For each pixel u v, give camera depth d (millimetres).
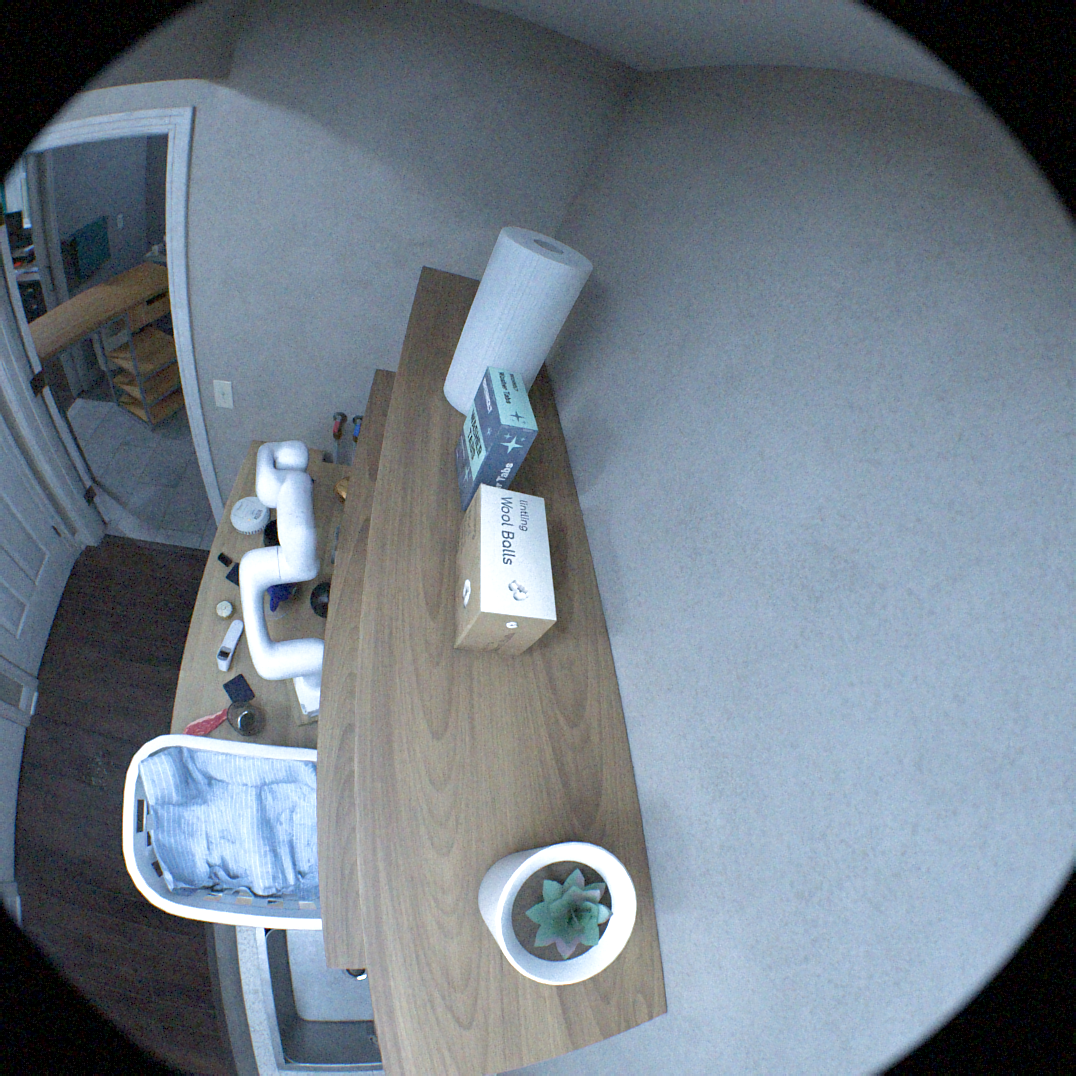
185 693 834
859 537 243
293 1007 650
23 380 827
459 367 606
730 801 303
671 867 340
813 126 236
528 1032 224
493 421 450
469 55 509
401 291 1002
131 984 626
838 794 216
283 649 760
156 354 1935
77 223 1228
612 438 577
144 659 1517
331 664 697
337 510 1328
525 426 444
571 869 273
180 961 833
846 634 242
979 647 151
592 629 518
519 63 536
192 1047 565
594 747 429
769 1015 174
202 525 2021
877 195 198
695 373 426
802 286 288
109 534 1707
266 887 582
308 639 804
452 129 659
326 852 515
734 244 365
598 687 474
